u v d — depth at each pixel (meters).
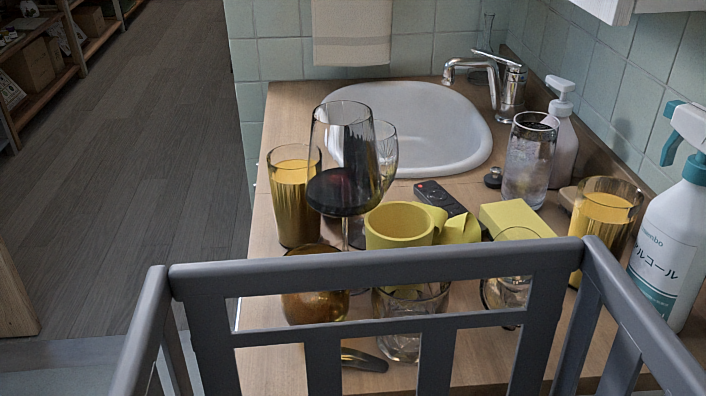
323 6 1.115
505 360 0.599
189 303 0.383
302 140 1.036
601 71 0.871
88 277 2.078
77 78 3.785
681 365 0.306
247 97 1.301
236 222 2.369
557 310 0.426
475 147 1.070
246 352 0.610
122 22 4.611
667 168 0.722
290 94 1.221
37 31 3.182
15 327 1.797
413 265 0.387
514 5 1.220
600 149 0.857
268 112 1.142
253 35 1.225
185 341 1.811
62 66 3.638
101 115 3.286
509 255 0.391
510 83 1.050
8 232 2.318
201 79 3.770
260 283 0.381
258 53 1.249
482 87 1.249
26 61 3.198
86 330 1.856
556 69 1.028
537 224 0.748
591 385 0.589
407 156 1.246
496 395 0.585
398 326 0.418
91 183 2.642
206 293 0.381
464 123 1.148
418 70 1.303
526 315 0.426
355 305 0.669
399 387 0.570
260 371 0.588
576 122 0.932
